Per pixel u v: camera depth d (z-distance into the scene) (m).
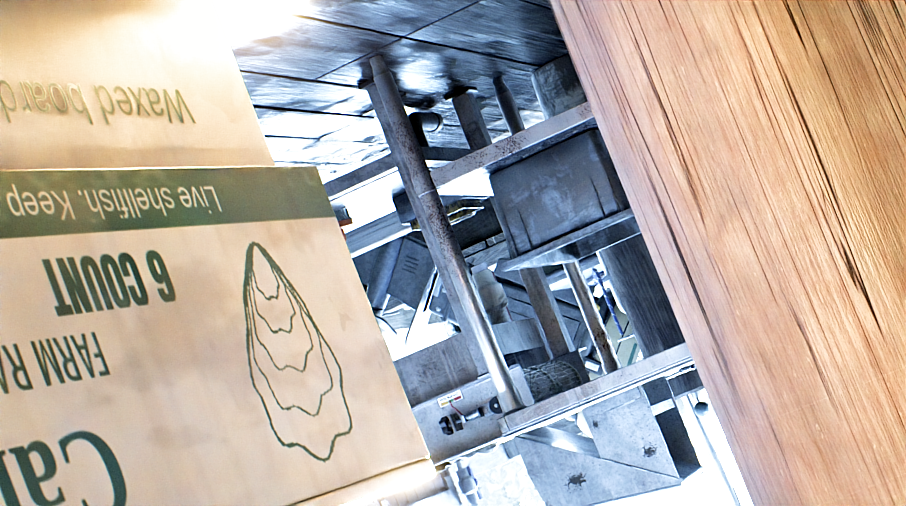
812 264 1.182
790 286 1.191
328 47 4.221
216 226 0.405
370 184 4.774
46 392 0.329
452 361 4.763
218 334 0.389
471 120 5.263
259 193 0.428
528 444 4.993
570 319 7.831
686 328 1.298
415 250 7.987
